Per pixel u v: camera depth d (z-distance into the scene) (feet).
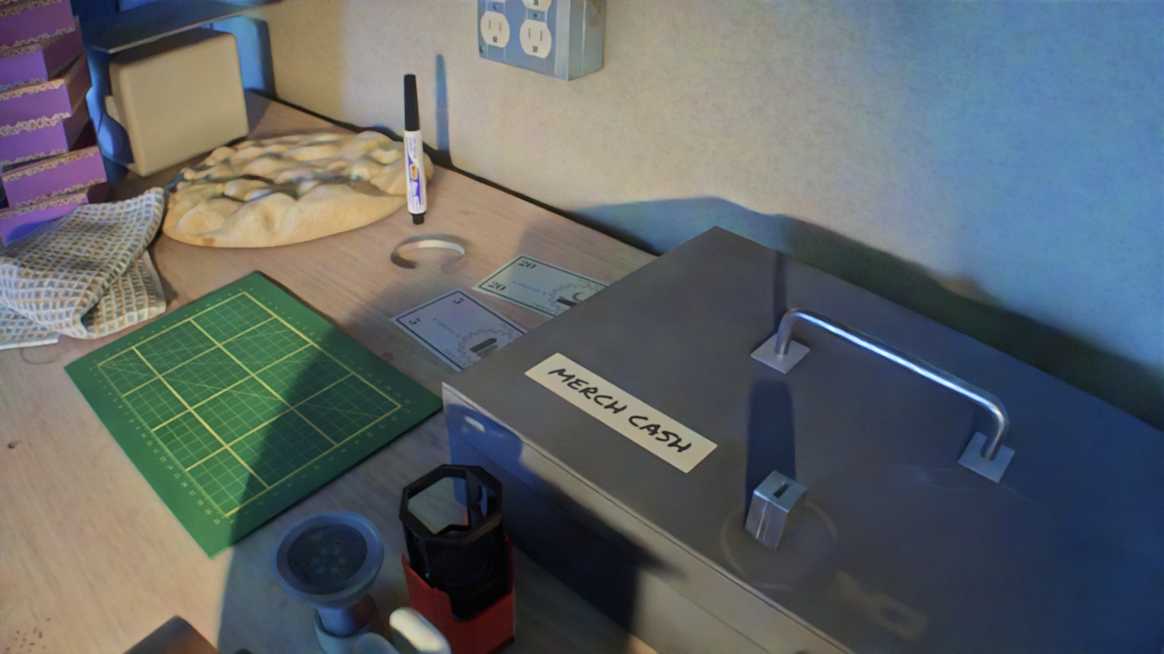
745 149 1.917
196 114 2.578
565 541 1.204
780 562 0.980
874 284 1.847
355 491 1.413
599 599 1.213
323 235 2.176
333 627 1.091
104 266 1.853
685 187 2.092
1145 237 1.364
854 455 1.149
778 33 1.715
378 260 2.096
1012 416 1.236
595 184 2.299
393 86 2.715
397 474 1.455
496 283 2.019
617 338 1.369
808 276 1.577
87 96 2.521
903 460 1.143
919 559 0.986
